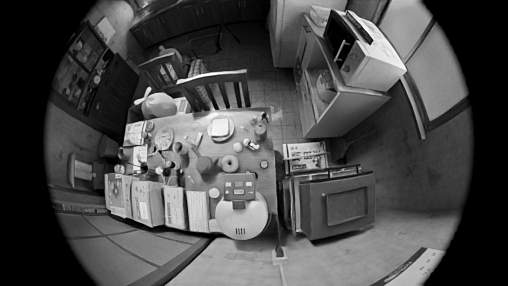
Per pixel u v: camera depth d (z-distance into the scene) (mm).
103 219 513
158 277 241
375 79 599
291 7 944
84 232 212
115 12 857
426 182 407
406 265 136
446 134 263
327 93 1036
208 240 698
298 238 681
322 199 551
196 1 1534
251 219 532
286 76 1817
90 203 828
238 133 894
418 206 434
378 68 513
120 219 677
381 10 466
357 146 1238
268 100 1729
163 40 2216
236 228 523
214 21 2065
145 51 2252
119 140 1697
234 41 2053
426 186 401
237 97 972
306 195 608
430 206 329
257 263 440
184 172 844
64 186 500
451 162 220
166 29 1940
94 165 1088
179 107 1146
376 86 657
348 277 240
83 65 632
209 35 2151
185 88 814
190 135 904
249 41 2037
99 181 1137
